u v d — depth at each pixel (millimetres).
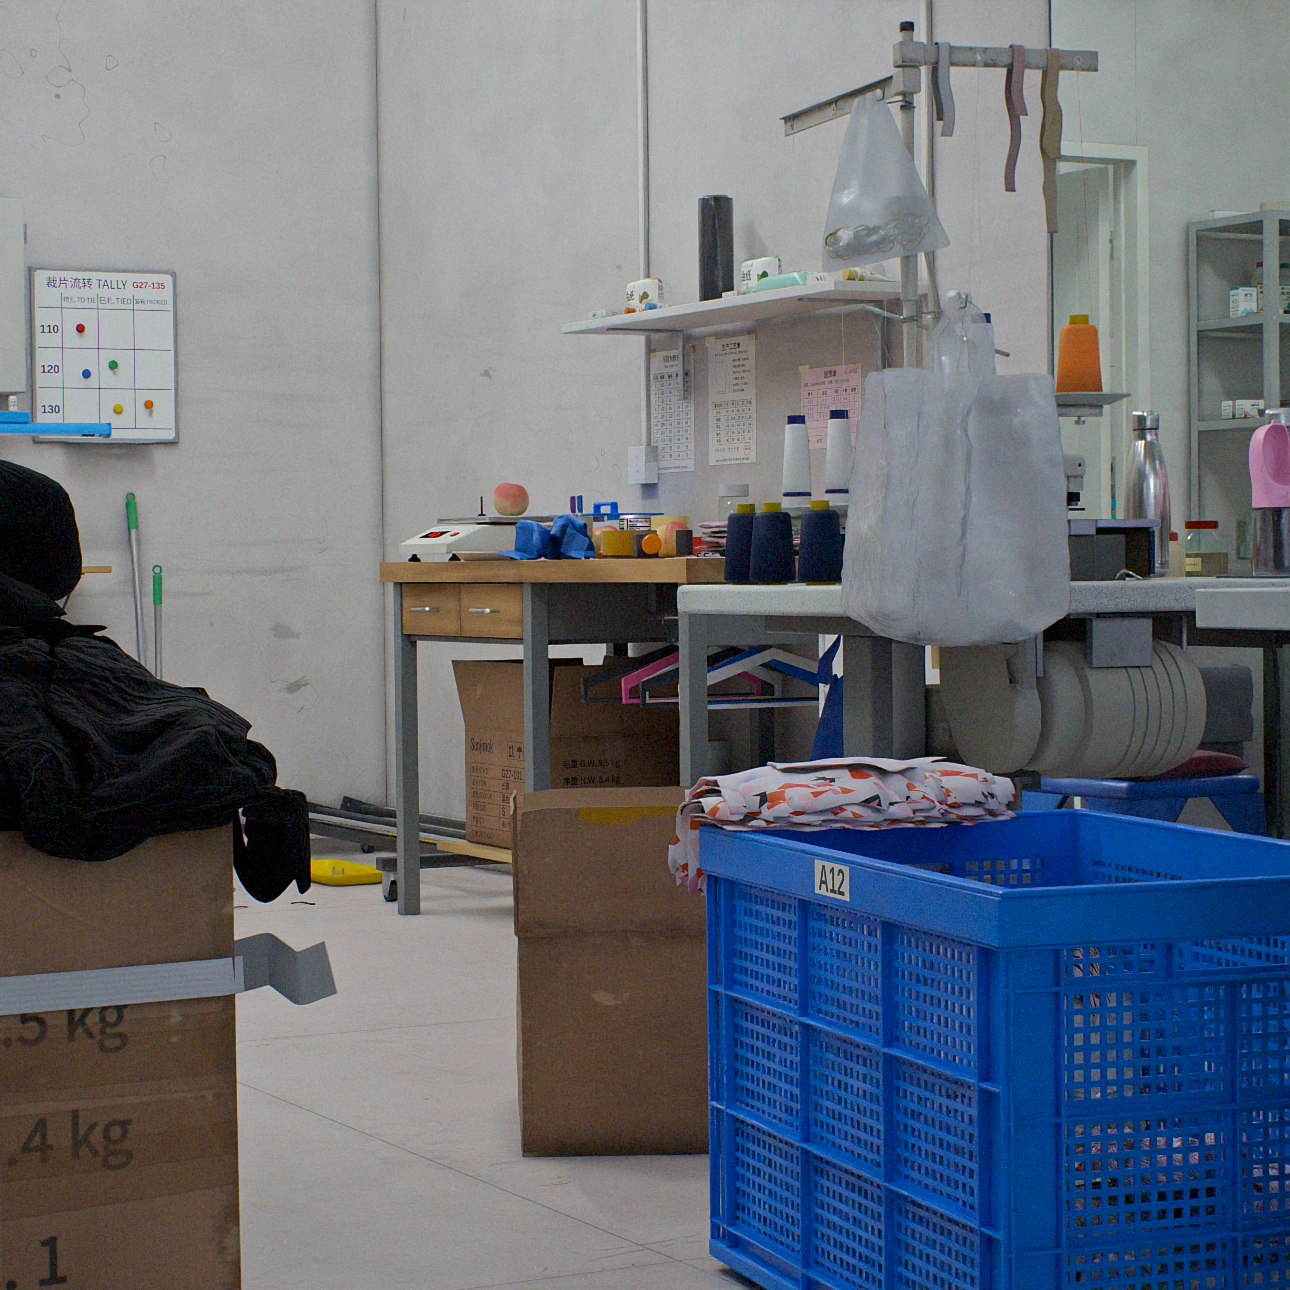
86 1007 2331
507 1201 3851
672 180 7091
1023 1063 2757
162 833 2333
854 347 6413
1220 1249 2826
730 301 6393
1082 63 4089
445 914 7009
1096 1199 2949
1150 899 2776
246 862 2467
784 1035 3278
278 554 8478
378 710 8626
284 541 8486
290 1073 4840
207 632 8386
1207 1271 2822
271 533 8468
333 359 8543
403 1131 4334
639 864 4125
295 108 8477
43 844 2271
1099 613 4158
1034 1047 2760
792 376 6637
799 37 6579
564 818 4120
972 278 6024
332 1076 4807
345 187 8550
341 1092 4661
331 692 8559
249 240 8422
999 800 3468
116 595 8265
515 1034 5214
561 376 7618
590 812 4121
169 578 8333
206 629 8385
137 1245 2361
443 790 8303
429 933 6653
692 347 7022
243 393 8422
